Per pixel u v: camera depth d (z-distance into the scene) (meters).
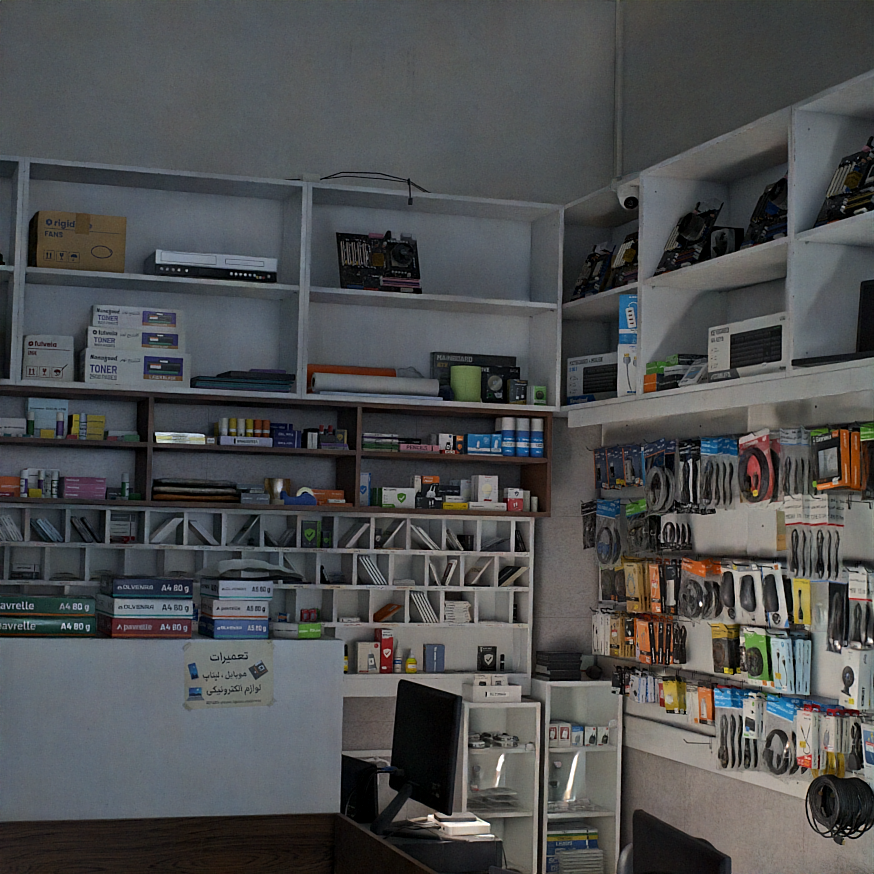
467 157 6.444
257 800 4.475
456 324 6.385
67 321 5.918
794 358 4.648
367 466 6.259
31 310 5.879
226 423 5.844
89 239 5.704
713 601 5.493
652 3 6.360
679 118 6.108
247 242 6.138
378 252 6.091
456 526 6.356
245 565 4.521
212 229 6.099
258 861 4.448
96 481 5.719
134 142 6.035
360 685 6.047
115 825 4.333
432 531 6.278
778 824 5.243
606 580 6.309
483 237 6.435
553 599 6.475
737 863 5.477
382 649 6.106
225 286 5.848
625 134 6.549
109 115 6.010
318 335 6.210
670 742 5.904
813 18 5.243
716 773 5.639
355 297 6.051
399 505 6.026
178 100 6.093
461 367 6.125
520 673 6.251
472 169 6.448
